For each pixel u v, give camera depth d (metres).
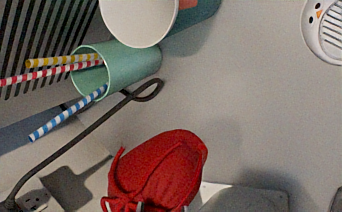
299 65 0.373
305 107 0.384
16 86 0.401
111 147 0.597
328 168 0.391
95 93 0.411
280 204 0.438
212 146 0.476
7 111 0.425
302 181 0.415
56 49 0.408
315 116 0.381
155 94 0.494
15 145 0.562
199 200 0.522
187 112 0.481
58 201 0.534
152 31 0.372
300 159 0.408
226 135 0.457
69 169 0.584
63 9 0.363
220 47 0.421
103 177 0.608
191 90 0.466
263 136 0.427
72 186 0.565
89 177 0.593
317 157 0.395
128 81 0.425
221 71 0.431
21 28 0.335
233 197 0.442
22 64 0.379
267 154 0.432
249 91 0.418
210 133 0.471
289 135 0.407
